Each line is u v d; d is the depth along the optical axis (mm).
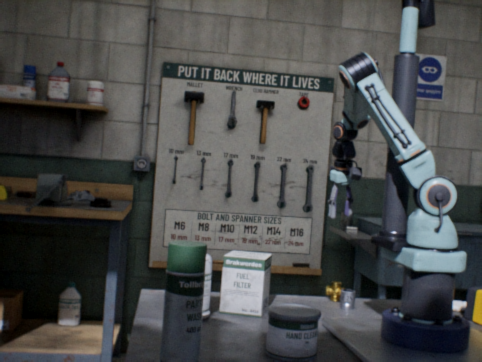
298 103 3907
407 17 1356
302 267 3876
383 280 3464
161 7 3788
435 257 1228
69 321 3607
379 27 3993
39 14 3686
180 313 1057
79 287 3766
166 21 3795
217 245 3858
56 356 3112
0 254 3693
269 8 3885
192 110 3760
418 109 4051
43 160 3714
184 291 1056
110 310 3140
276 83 3882
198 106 3816
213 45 3841
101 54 3744
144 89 3790
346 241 4002
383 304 1679
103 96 3754
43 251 3729
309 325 1144
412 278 1260
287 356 1136
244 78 3852
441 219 1231
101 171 3765
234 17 3858
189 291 1058
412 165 1262
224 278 1448
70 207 3081
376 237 1357
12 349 3126
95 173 3760
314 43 3934
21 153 3697
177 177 3810
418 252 1223
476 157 4116
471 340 1319
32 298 3727
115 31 3752
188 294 1058
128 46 3766
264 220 3897
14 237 3702
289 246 3925
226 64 3856
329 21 3943
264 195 3892
